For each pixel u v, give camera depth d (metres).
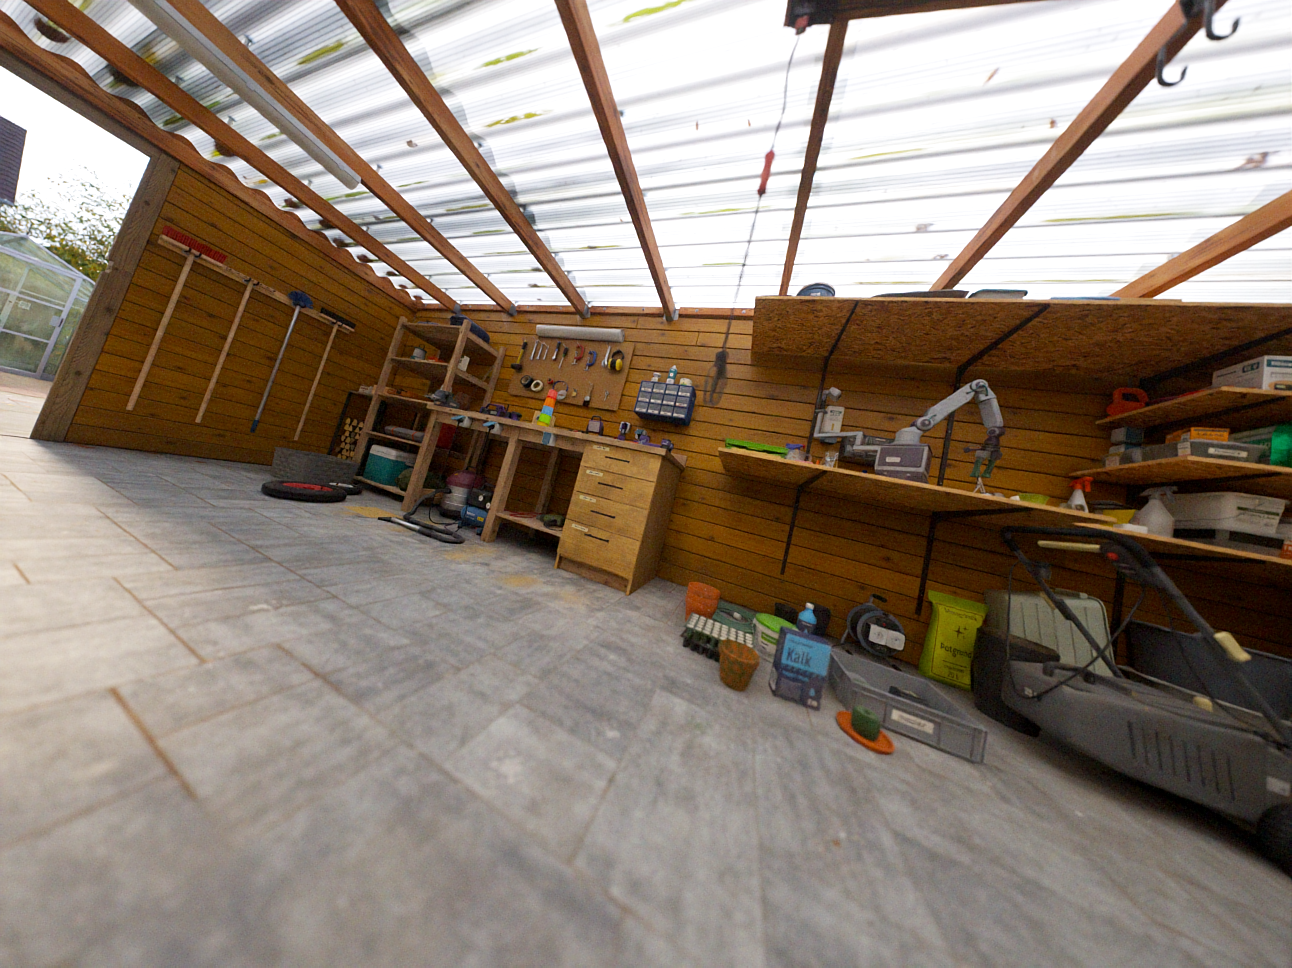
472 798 0.502
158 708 0.518
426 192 2.015
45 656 0.557
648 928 0.401
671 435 2.348
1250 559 1.143
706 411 2.294
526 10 1.110
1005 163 1.203
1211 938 0.578
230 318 2.354
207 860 0.365
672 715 0.817
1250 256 1.319
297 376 2.753
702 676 1.046
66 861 0.339
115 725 0.478
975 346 1.663
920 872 0.564
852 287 1.958
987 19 0.895
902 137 1.186
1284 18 0.786
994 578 1.656
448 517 2.466
